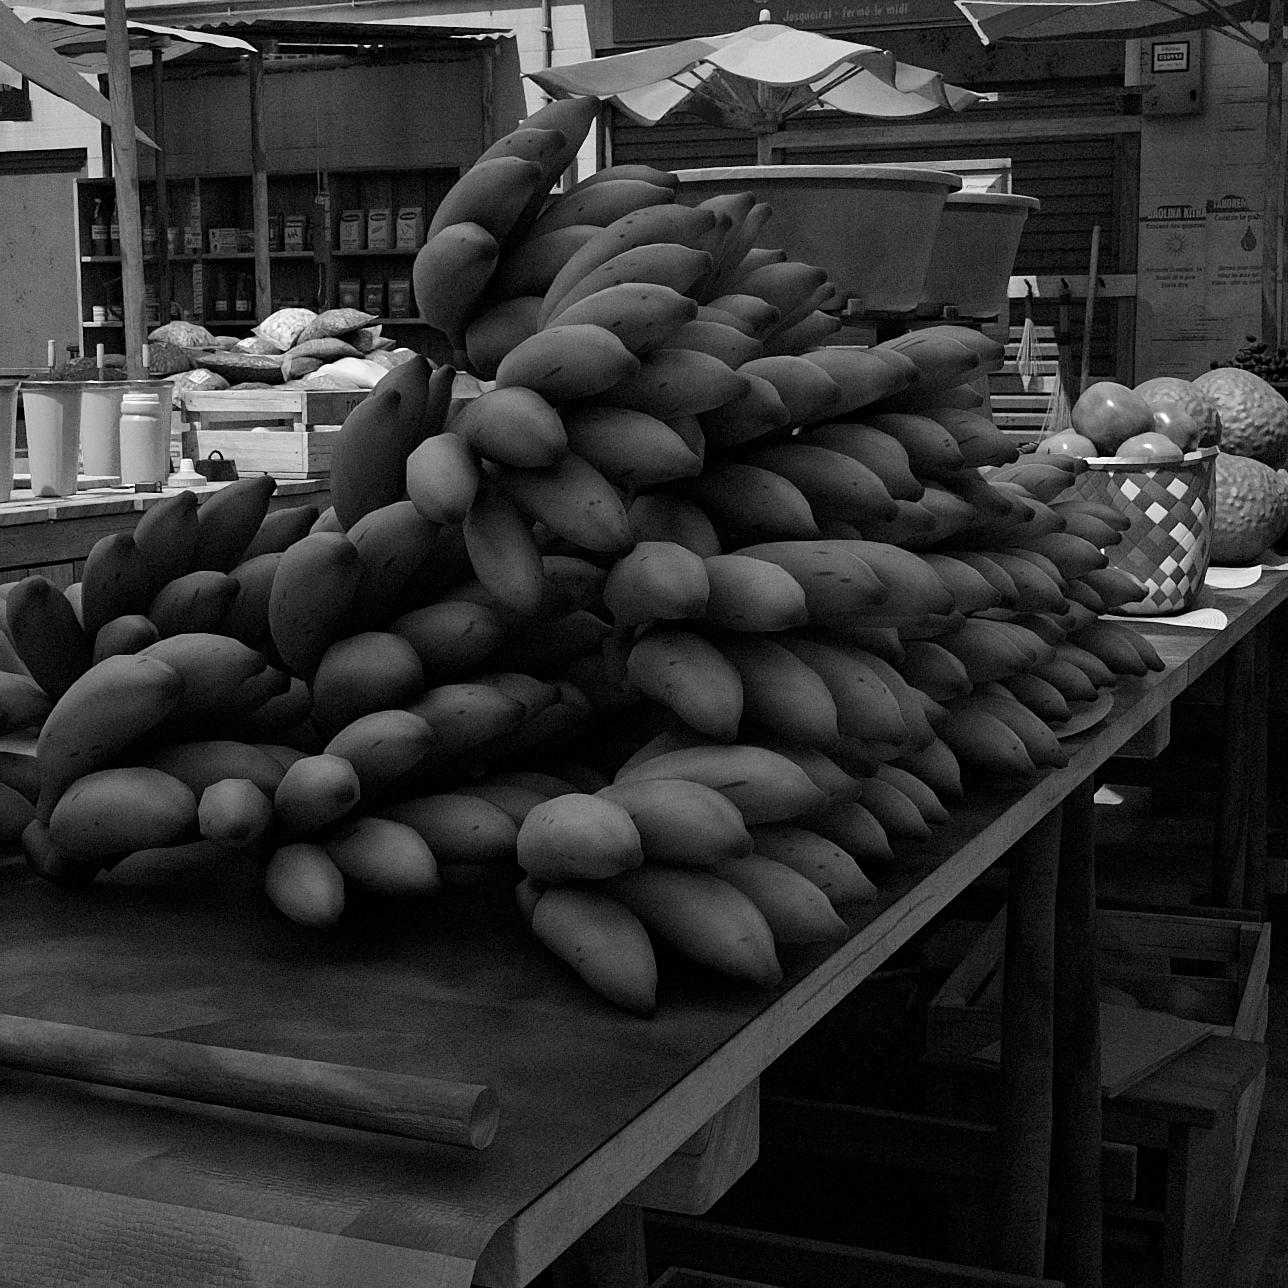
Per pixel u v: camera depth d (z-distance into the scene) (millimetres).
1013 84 8962
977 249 2215
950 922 3410
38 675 1010
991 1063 2081
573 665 1040
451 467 864
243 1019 778
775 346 1218
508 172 1022
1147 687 1561
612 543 866
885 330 2329
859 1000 2650
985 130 7989
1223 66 8536
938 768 1147
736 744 912
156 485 3509
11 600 975
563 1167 635
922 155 9153
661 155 9626
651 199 1069
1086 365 7845
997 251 2237
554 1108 685
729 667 857
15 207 11046
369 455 1027
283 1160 642
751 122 7502
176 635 998
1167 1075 2069
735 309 1084
